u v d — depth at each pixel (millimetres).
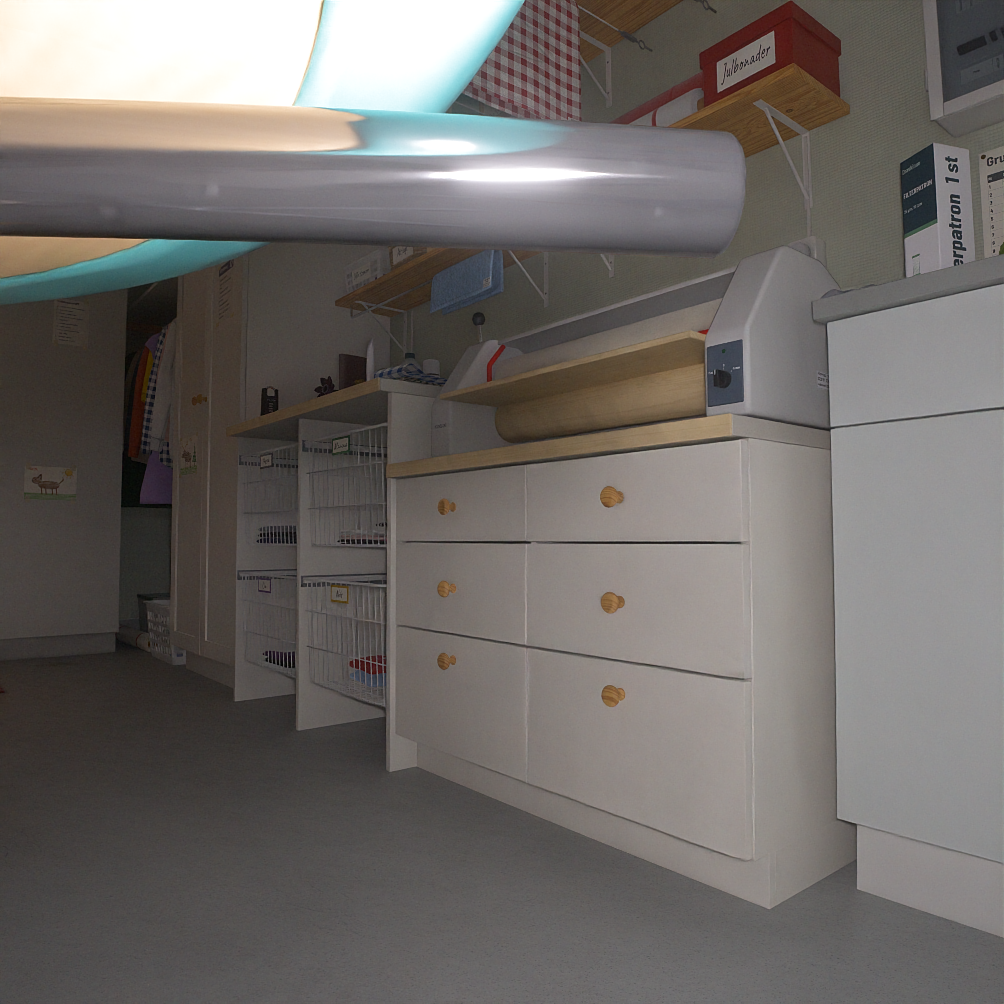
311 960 945
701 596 1112
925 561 1015
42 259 195
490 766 1475
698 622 1115
